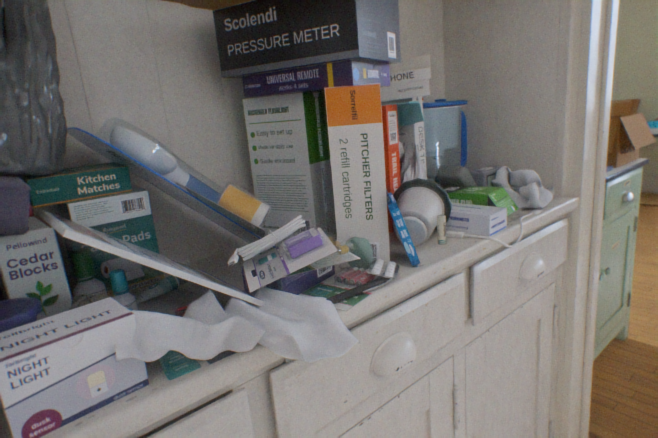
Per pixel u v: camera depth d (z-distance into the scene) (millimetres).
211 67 741
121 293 525
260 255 603
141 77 669
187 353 390
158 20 675
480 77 1100
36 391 342
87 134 505
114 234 619
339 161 633
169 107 703
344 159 632
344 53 578
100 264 612
